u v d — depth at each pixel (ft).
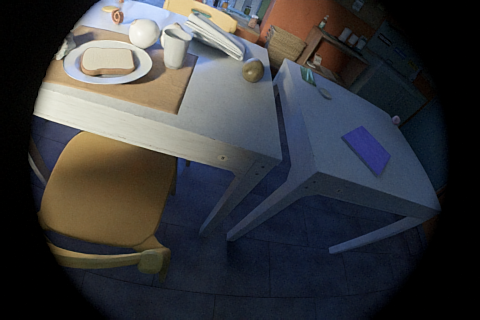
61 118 1.173
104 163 1.829
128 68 1.239
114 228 1.523
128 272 2.437
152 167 2.019
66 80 1.052
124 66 1.237
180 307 2.420
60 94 0.990
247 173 1.564
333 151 1.738
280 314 2.820
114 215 1.588
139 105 1.174
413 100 6.493
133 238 1.535
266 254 3.393
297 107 2.083
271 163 1.418
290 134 2.101
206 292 2.669
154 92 1.298
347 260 3.955
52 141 3.026
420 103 6.538
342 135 2.022
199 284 2.703
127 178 1.840
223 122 1.384
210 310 2.533
